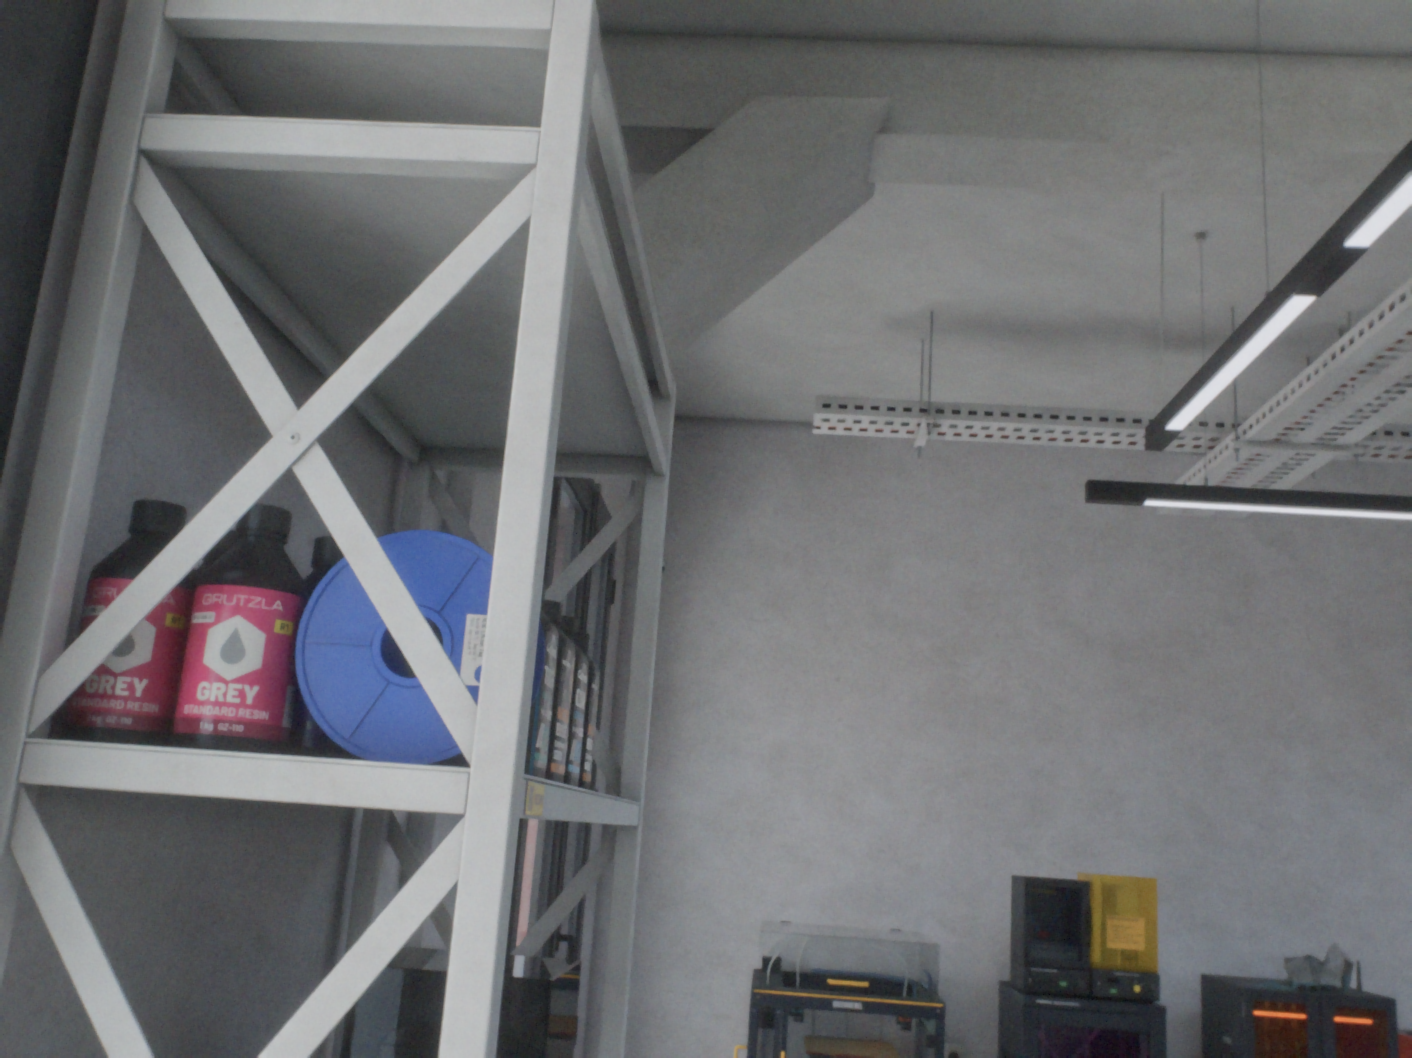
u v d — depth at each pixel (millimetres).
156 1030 1337
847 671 4900
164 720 1056
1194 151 2587
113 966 1241
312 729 1132
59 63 1062
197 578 1100
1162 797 4735
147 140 1098
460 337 1565
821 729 4853
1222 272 3588
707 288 2636
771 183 2481
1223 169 2646
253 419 1493
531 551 994
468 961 924
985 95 2615
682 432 5158
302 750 1126
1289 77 2591
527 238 1285
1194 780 4744
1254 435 3639
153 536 1092
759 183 2482
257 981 1597
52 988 1136
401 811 2179
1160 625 4884
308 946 1770
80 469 1036
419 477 2027
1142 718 4806
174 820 1351
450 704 976
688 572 5021
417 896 940
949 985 4616
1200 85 2597
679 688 4916
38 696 989
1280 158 2590
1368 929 4593
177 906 1369
